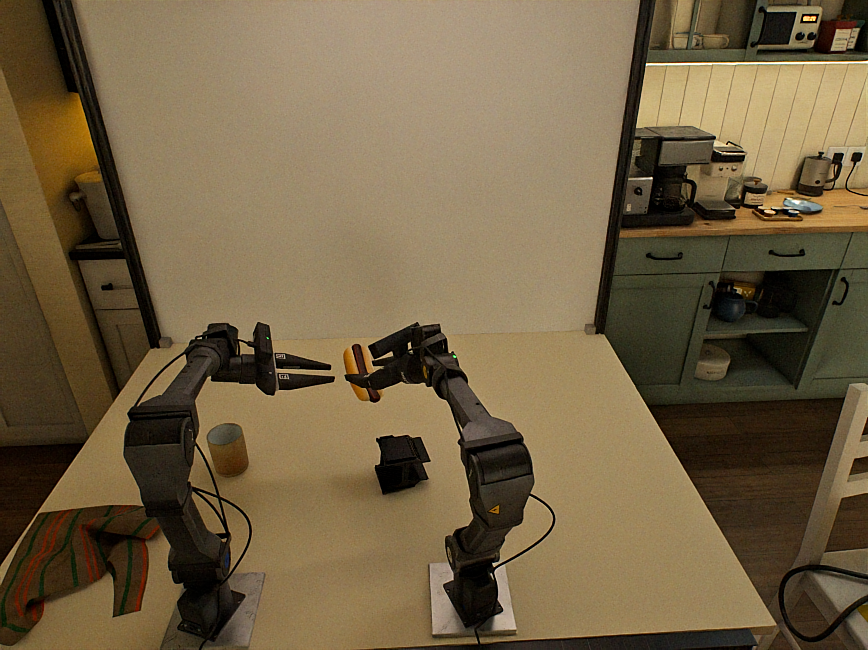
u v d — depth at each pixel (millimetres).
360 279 1843
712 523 1266
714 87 2485
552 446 1479
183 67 1523
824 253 2399
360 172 1681
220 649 1022
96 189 2034
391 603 1102
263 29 1491
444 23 1509
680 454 2499
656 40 2382
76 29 1458
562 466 1417
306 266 1811
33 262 2021
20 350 2245
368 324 1922
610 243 1800
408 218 1755
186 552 955
